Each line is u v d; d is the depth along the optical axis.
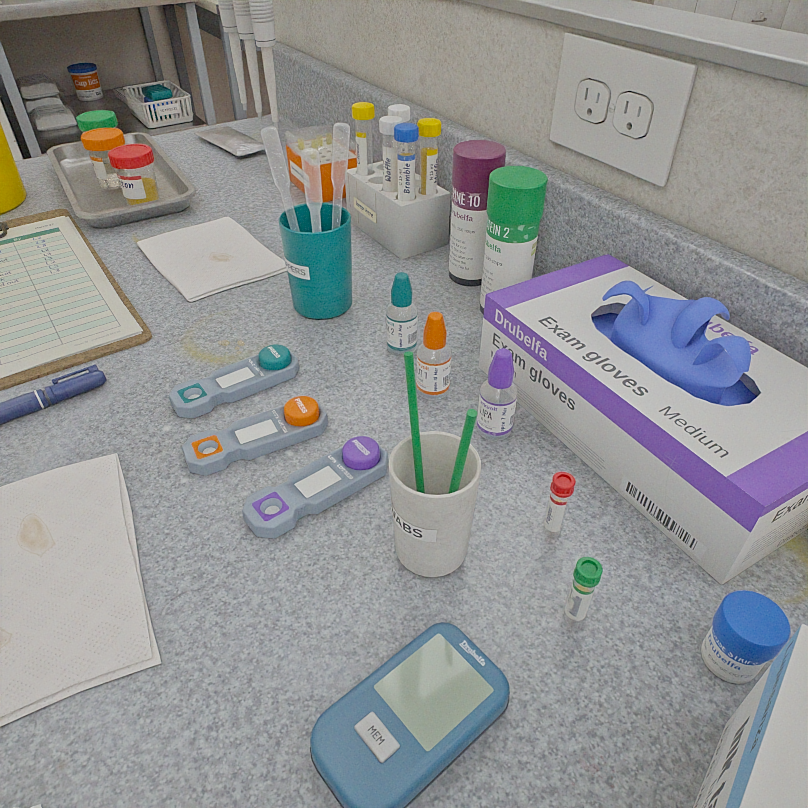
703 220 0.471
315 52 0.879
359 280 0.620
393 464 0.337
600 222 0.524
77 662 0.324
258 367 0.498
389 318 0.507
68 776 0.288
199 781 0.287
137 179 0.711
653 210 0.505
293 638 0.338
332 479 0.413
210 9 2.019
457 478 0.314
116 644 0.331
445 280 0.619
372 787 0.268
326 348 0.535
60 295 0.592
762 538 0.348
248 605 0.353
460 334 0.550
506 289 0.475
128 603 0.349
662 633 0.340
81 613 0.345
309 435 0.450
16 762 0.293
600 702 0.313
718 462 0.341
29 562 0.370
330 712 0.292
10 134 1.932
